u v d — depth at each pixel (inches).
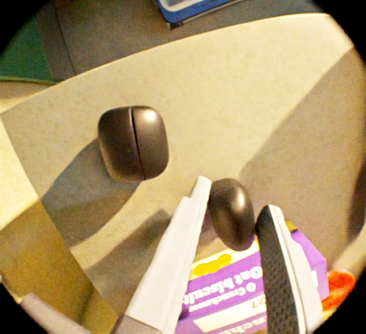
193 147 6.38
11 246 16.33
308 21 5.09
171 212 7.20
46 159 6.38
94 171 6.57
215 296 6.18
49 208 7.03
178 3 24.59
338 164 6.74
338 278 8.02
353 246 8.29
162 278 2.58
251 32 5.25
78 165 6.48
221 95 5.86
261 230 5.43
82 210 7.08
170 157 6.48
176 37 35.25
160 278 2.57
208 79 5.69
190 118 6.07
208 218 7.33
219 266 7.24
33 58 23.77
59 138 6.15
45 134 6.08
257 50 5.43
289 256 3.78
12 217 17.58
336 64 5.53
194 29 34.82
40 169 6.49
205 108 5.98
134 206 7.07
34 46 24.23
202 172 6.69
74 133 6.11
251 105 5.98
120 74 5.57
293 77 5.70
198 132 6.22
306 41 5.32
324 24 5.09
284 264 3.62
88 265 8.03
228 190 5.46
